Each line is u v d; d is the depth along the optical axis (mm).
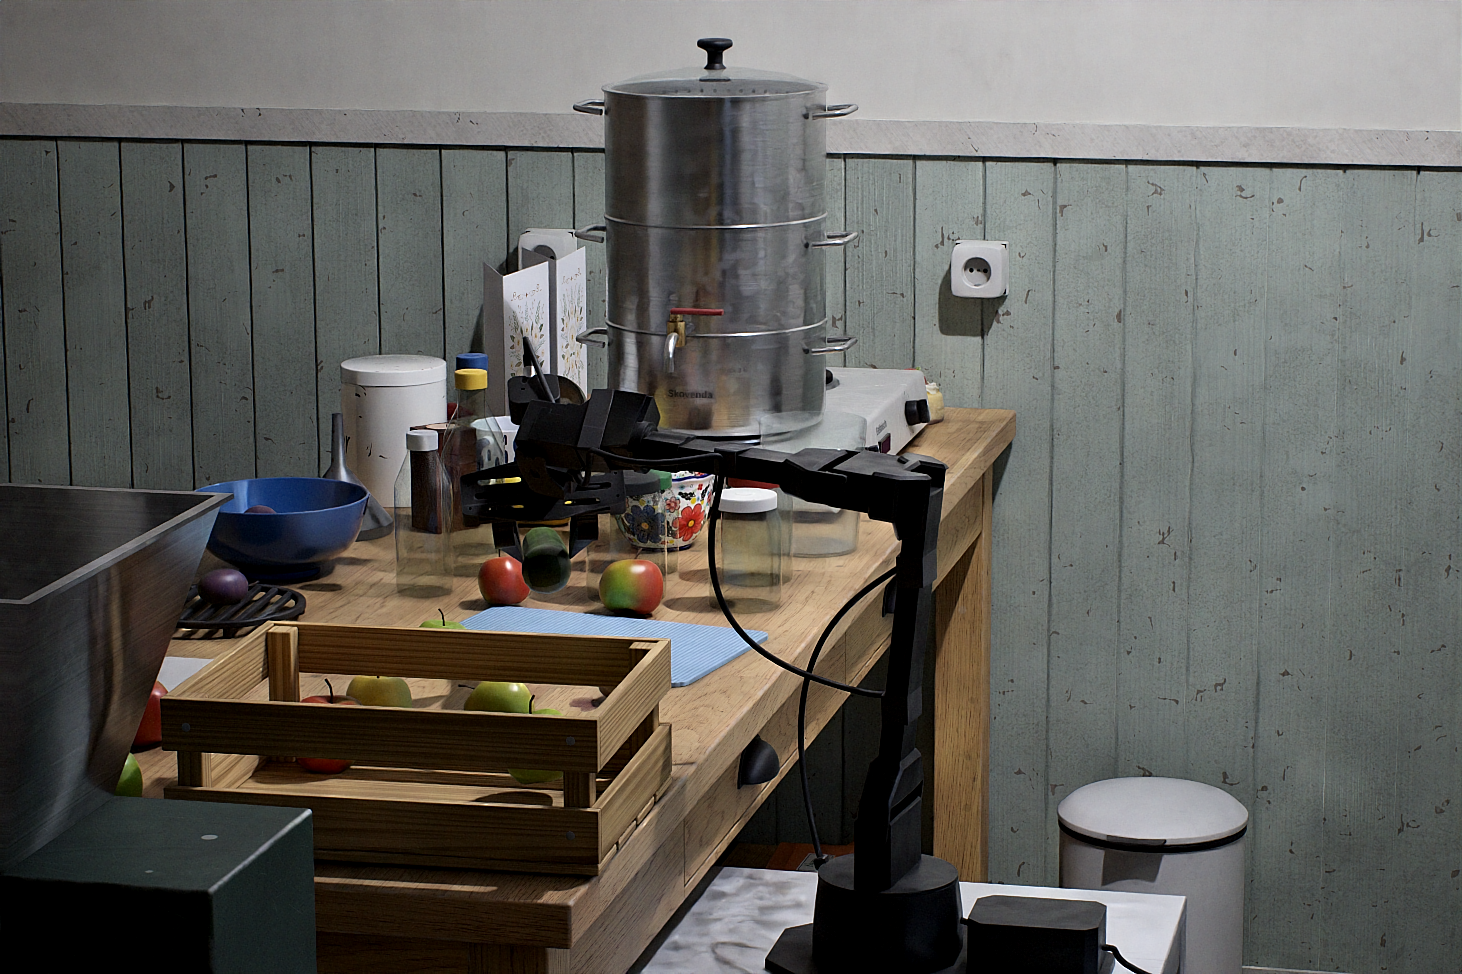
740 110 4124
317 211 5074
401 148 5028
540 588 3364
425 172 5026
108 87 5113
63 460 5241
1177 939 3306
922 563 3104
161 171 5117
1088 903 3192
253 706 2888
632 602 3698
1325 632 4857
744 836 5108
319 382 5124
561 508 3307
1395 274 4742
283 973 2554
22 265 5196
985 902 3196
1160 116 4775
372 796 2891
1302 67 4719
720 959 3214
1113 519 4895
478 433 4287
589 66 4943
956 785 4908
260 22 5041
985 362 4894
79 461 5235
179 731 2905
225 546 3854
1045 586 4935
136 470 5217
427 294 5061
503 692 3224
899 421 4546
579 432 3194
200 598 3735
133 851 2499
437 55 4990
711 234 4150
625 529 4022
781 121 4148
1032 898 3206
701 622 3698
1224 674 4901
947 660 4876
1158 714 4933
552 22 4943
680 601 3790
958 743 4895
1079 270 4839
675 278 4168
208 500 2630
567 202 4986
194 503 2650
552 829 2858
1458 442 4766
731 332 4173
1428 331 4746
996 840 5023
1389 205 4726
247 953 2483
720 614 3732
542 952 2840
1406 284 4741
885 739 3147
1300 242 4763
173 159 5110
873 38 4844
